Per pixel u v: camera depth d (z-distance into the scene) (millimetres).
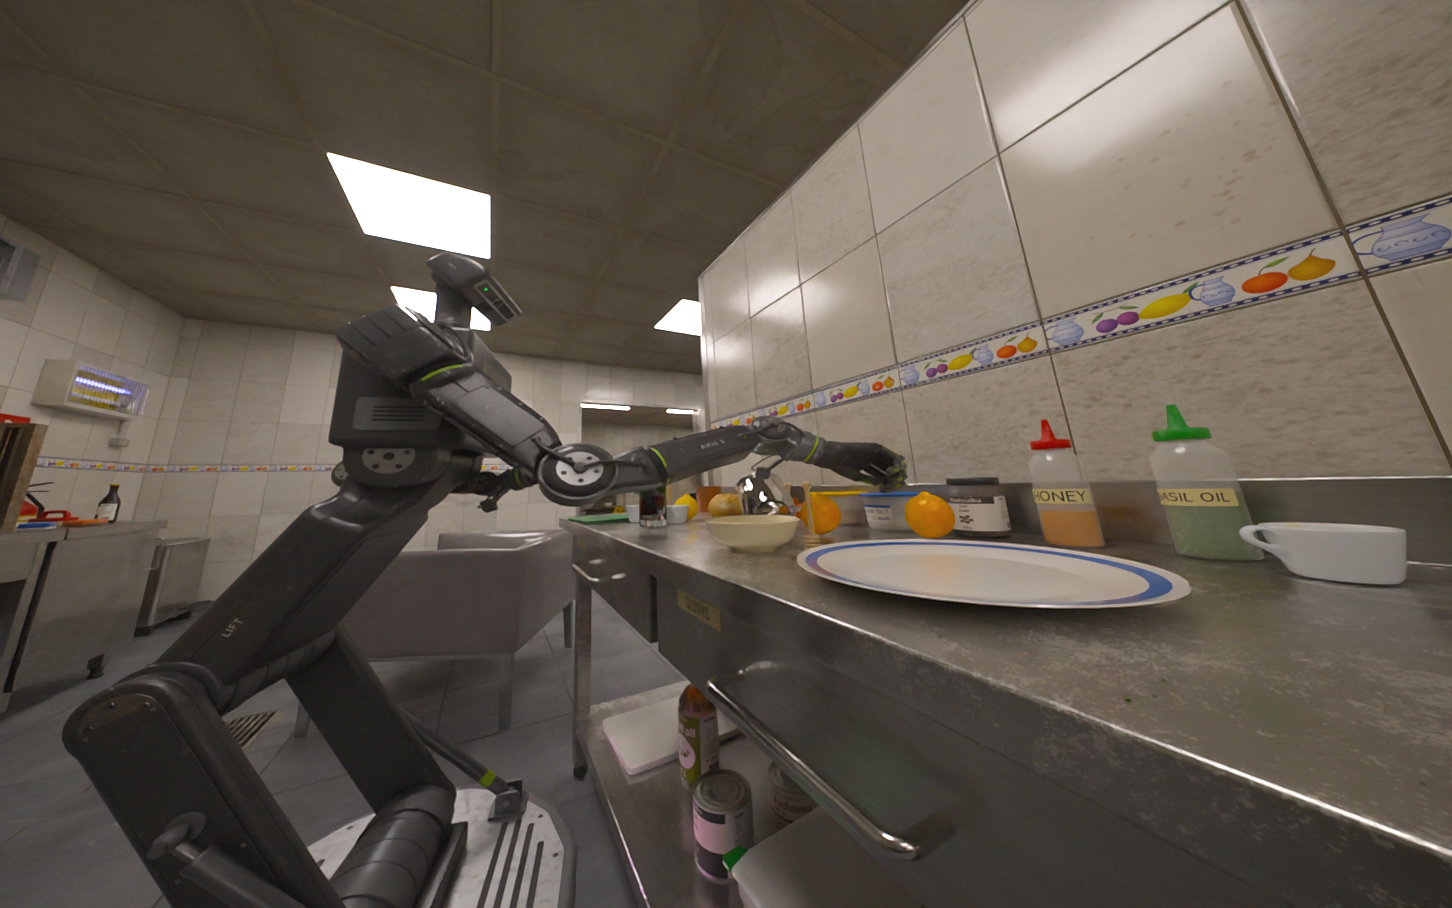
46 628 1485
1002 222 691
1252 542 334
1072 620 241
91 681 1726
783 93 1401
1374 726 135
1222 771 119
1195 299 493
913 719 234
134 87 1320
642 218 2035
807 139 1592
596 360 4291
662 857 676
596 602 2701
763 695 357
